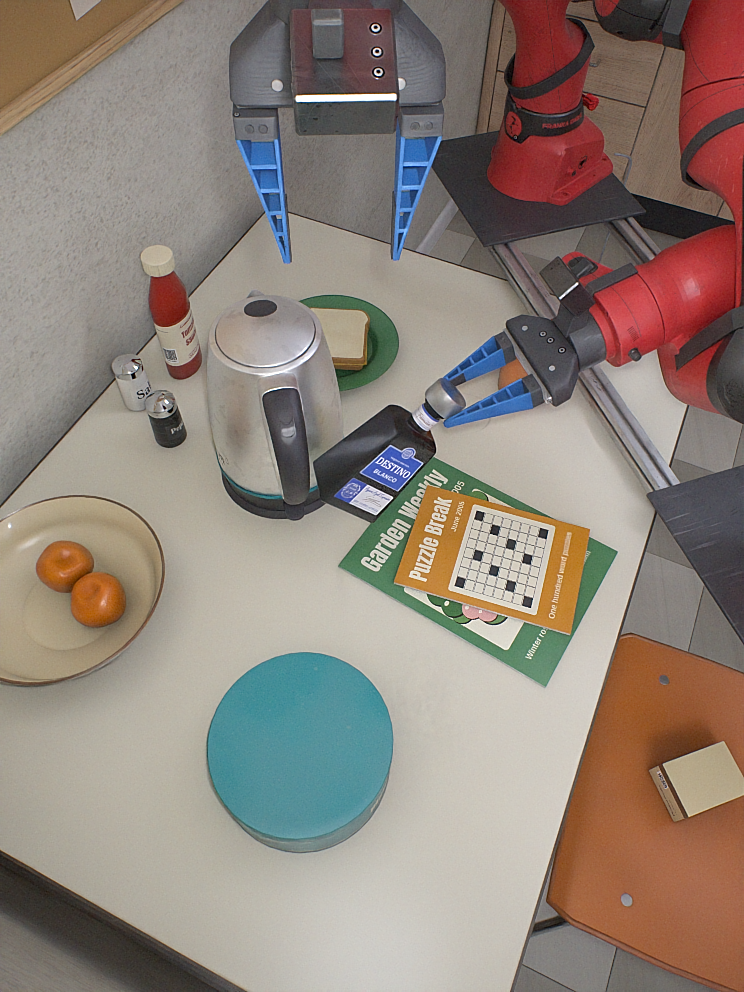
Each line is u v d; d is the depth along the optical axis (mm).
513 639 856
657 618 1694
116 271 1035
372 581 894
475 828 747
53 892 1301
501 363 804
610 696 1112
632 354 750
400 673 835
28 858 723
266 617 869
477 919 703
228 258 1221
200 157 1117
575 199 1270
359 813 683
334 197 1606
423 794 764
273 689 746
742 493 937
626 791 1038
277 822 677
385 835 742
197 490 966
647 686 1117
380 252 1238
